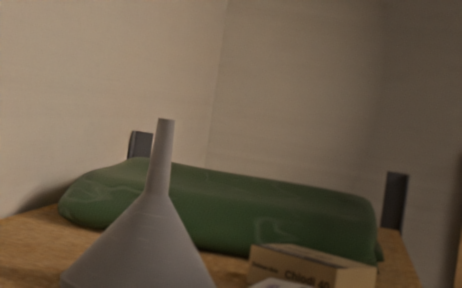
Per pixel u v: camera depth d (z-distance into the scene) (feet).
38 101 3.412
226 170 7.595
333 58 7.433
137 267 2.126
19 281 2.231
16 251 2.596
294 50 7.518
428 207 7.167
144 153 4.922
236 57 7.638
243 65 7.618
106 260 2.162
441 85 7.204
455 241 7.099
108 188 3.287
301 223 3.095
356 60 7.385
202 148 7.421
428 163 7.190
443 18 7.235
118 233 2.202
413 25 7.290
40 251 2.649
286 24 7.550
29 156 3.397
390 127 7.282
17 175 3.299
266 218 3.117
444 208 7.136
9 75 3.093
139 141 4.934
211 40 7.130
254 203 3.247
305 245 2.977
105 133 4.410
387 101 7.301
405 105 7.264
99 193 3.244
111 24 4.252
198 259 2.211
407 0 7.315
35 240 2.812
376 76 7.337
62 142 3.766
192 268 2.167
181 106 6.264
